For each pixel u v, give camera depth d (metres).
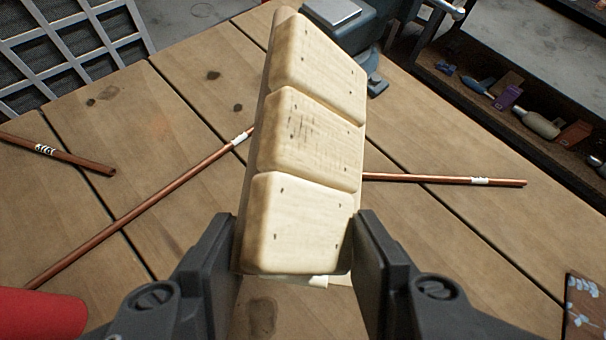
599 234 0.404
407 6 0.504
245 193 0.100
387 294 0.076
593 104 1.832
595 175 1.350
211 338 0.078
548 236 0.396
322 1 0.424
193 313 0.068
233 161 0.409
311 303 0.332
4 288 0.227
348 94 0.121
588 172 1.355
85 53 0.530
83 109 0.429
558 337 0.337
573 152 1.404
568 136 1.370
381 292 0.077
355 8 0.423
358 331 0.322
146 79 0.466
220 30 0.535
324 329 0.321
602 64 2.031
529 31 2.142
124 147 0.405
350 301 0.336
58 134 0.408
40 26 0.458
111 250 0.340
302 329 0.319
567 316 0.343
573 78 1.934
